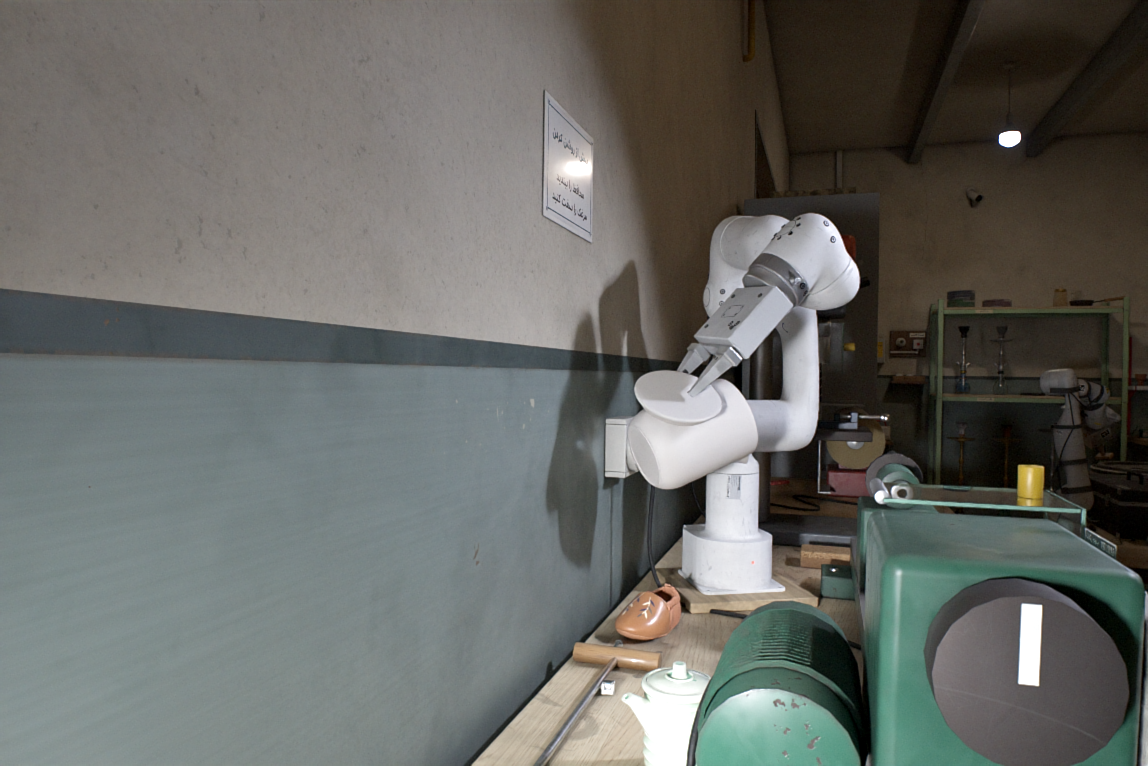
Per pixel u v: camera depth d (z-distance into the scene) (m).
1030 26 3.669
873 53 4.051
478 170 0.666
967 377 5.553
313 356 0.455
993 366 5.494
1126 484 3.053
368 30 0.501
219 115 0.379
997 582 0.344
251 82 0.400
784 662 0.427
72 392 0.306
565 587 0.911
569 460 0.917
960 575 0.360
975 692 0.326
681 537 1.527
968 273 5.544
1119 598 0.337
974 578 0.358
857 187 5.797
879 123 5.180
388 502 0.537
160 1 0.342
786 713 0.396
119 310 0.327
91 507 0.315
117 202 0.324
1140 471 3.511
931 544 0.396
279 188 0.423
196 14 0.363
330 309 0.470
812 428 1.127
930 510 0.872
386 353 0.531
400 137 0.543
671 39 1.466
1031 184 5.398
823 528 1.485
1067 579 0.345
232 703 0.394
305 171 0.444
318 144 0.455
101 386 0.319
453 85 0.618
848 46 3.974
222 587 0.387
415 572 0.574
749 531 1.109
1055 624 0.316
